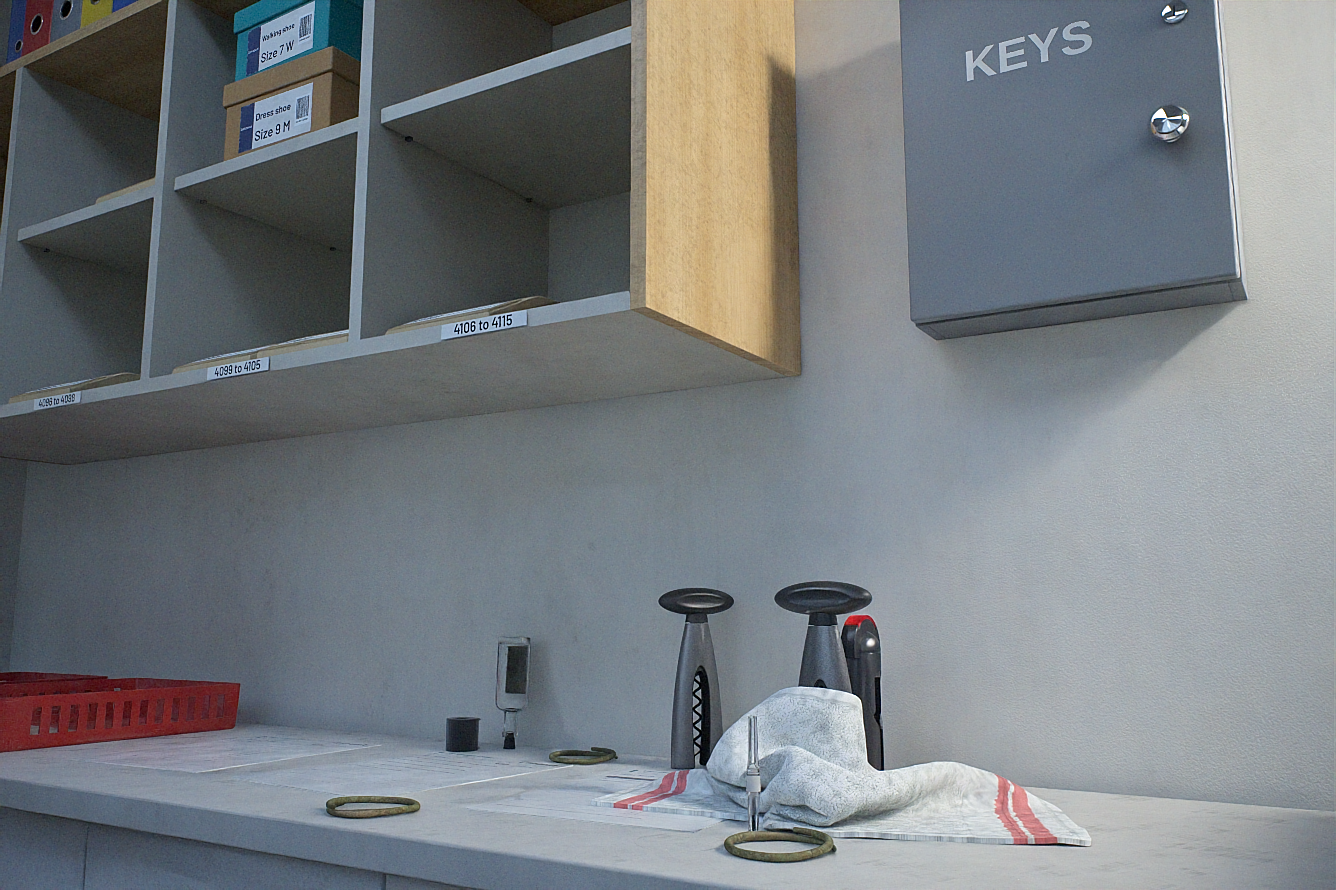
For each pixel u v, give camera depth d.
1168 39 1.019
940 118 1.128
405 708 1.532
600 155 1.318
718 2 1.165
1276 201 1.036
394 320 1.230
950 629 1.145
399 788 1.043
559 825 0.867
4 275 1.607
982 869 0.720
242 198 1.456
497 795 1.010
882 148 1.259
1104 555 1.075
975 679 1.125
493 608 1.472
